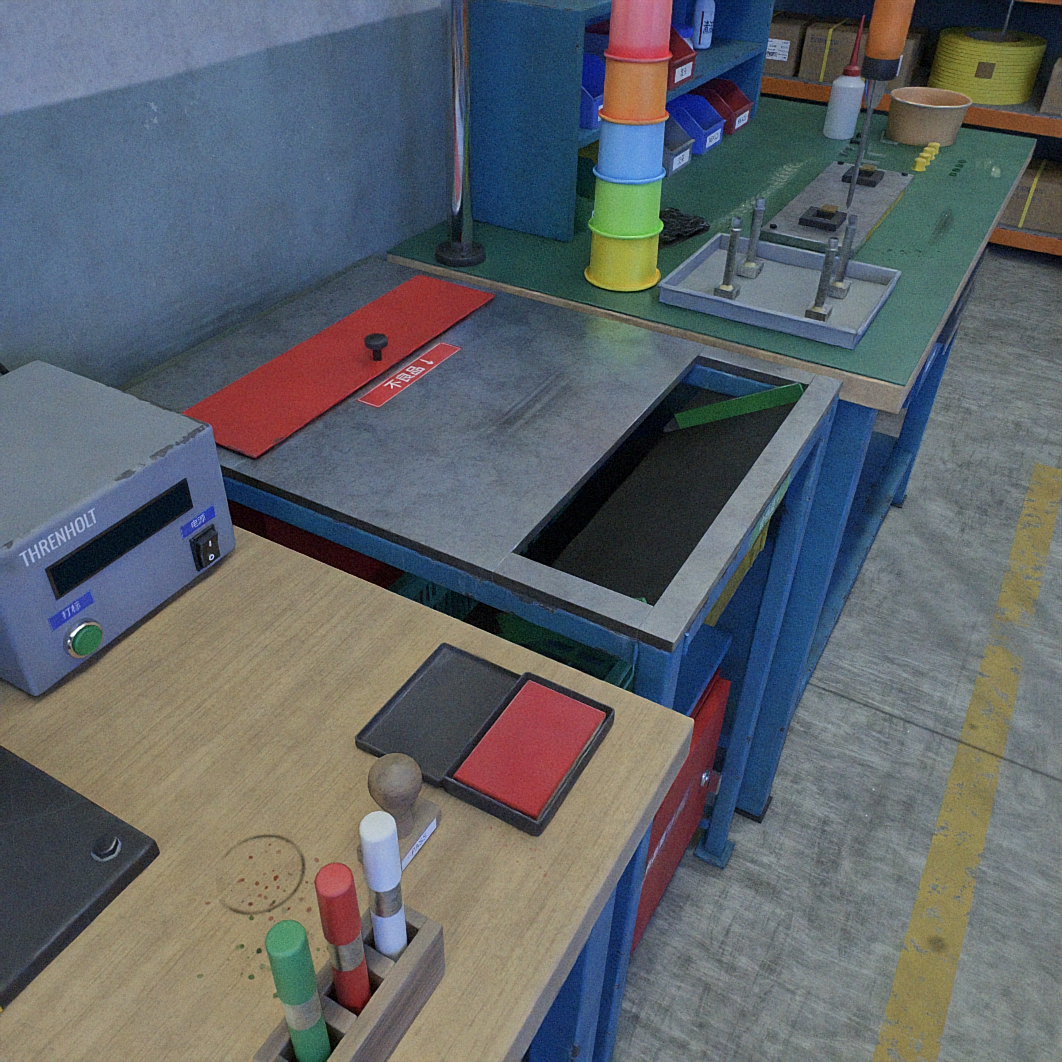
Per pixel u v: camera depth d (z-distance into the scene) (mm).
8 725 659
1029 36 3523
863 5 4014
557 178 1345
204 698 683
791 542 1167
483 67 1312
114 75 901
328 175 1202
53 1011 507
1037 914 1506
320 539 1057
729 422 1096
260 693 688
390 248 1363
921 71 3875
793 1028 1357
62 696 681
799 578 1325
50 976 522
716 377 1099
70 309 940
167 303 1043
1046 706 1855
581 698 674
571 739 643
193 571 765
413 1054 494
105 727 660
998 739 1787
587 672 1263
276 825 601
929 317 1219
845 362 1115
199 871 574
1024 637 2008
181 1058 490
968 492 2427
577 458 919
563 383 1035
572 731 649
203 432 725
